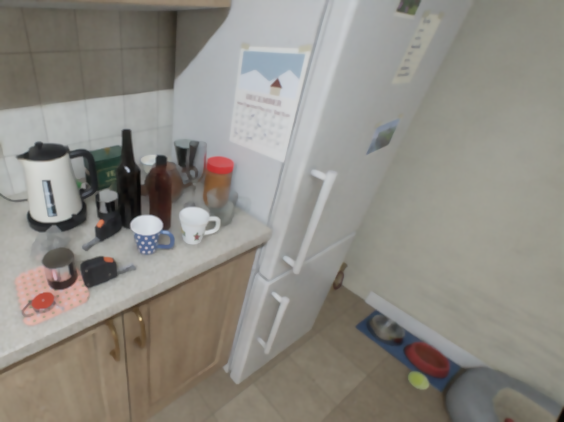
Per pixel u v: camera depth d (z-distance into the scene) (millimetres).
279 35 687
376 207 1550
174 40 1065
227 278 906
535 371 1218
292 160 745
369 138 839
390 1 597
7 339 549
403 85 795
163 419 1213
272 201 843
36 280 668
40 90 909
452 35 803
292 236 872
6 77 847
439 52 811
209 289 876
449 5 722
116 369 808
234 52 815
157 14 990
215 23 848
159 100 1147
